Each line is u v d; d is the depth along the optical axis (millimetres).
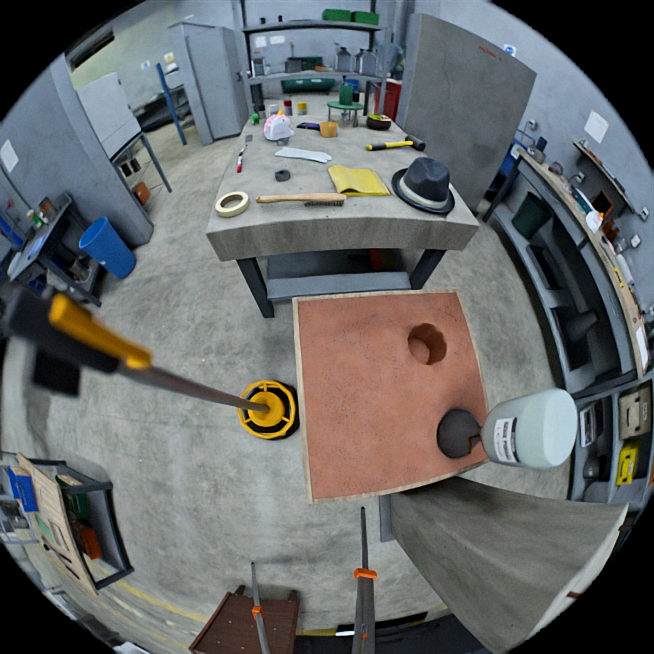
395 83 923
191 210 1722
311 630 548
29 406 1034
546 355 1154
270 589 715
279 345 1245
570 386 882
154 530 823
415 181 600
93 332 121
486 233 1573
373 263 1111
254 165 763
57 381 124
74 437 999
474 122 840
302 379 732
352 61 2676
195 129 2764
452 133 975
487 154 1053
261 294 1064
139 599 491
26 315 73
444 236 694
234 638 263
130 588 531
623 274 445
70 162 630
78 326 105
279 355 1225
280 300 1345
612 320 498
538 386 1079
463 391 692
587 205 578
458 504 519
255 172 740
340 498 589
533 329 1233
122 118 836
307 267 1161
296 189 682
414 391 702
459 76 549
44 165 483
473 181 1327
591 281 904
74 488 586
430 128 979
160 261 1514
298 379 732
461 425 583
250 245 702
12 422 915
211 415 1110
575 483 645
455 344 756
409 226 658
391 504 877
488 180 1279
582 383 873
